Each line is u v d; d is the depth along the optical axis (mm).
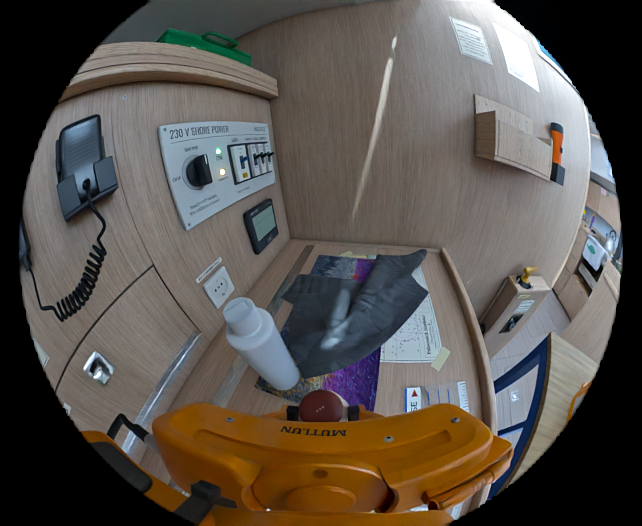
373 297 327
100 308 89
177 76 115
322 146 418
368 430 71
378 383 205
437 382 182
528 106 135
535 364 147
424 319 286
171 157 170
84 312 64
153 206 166
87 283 61
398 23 160
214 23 136
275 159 457
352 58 264
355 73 288
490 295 494
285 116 392
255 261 421
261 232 410
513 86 130
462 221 409
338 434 70
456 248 456
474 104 230
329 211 516
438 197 401
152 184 158
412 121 322
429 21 121
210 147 234
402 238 496
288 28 224
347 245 537
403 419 76
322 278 396
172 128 155
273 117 399
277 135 427
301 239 597
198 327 250
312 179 476
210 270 283
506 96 165
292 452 53
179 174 191
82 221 67
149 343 152
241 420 76
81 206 53
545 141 132
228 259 329
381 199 454
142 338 142
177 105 151
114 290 113
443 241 459
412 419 73
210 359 244
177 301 213
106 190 79
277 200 498
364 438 63
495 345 520
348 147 404
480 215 379
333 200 494
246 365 240
